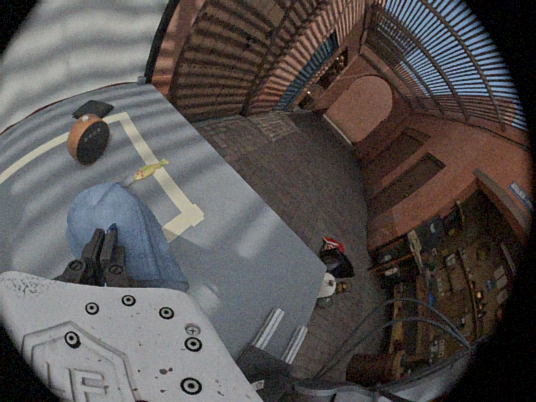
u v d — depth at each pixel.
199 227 0.309
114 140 0.292
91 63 0.230
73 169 0.199
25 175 0.100
